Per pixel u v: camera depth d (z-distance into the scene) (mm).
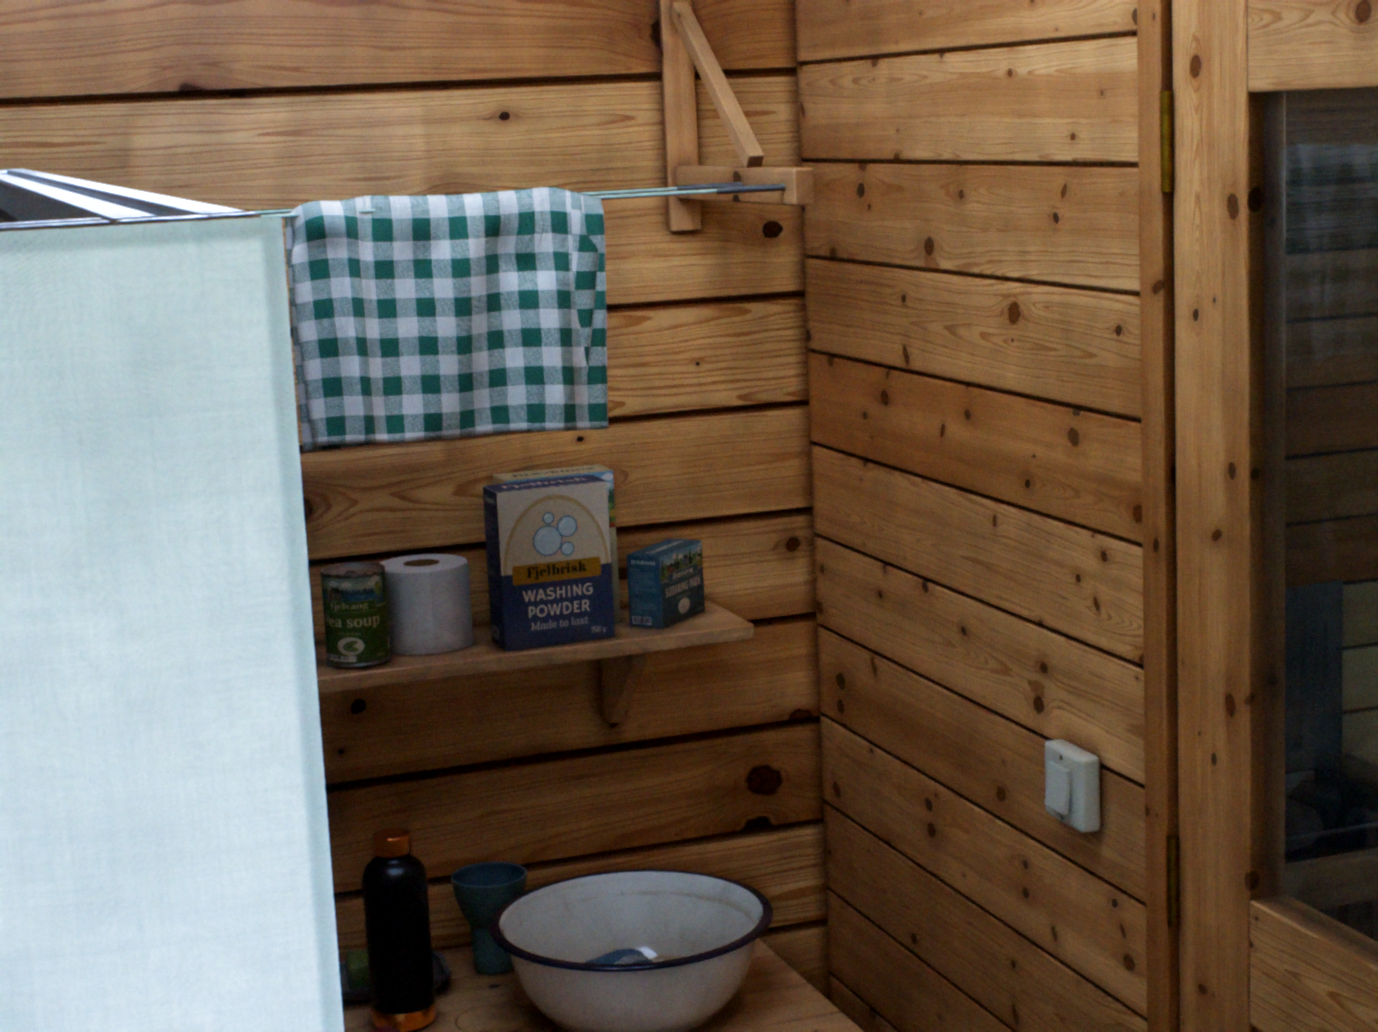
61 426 586
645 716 2914
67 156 2575
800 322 2906
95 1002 612
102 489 591
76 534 592
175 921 614
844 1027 2568
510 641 2676
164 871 611
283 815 618
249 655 609
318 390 2327
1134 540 2184
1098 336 2209
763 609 2948
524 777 2871
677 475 2880
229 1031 622
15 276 578
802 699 2986
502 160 2745
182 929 614
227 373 597
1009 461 2412
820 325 2862
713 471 2896
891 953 2847
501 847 2875
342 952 2824
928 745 2679
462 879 2802
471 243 2353
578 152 2775
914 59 2532
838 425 2839
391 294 2345
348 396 2317
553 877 2904
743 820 2983
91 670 598
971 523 2513
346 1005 2698
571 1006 2536
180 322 592
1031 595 2395
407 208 2330
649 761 2925
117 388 589
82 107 2573
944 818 2657
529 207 2375
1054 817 2348
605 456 2844
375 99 2683
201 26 2604
